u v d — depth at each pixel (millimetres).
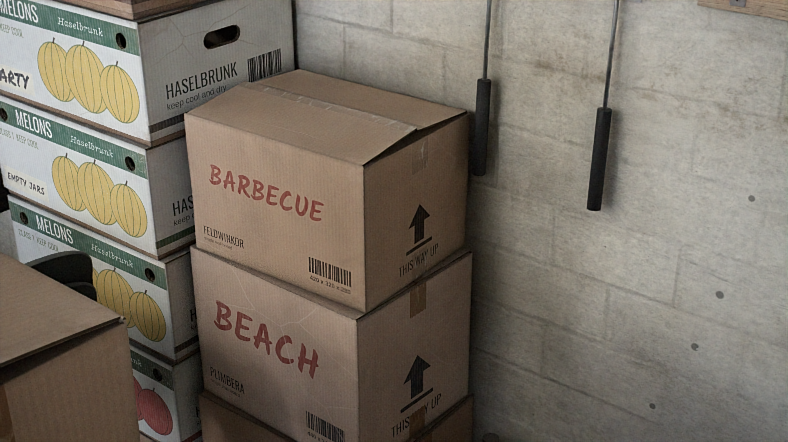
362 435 1968
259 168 1901
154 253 2081
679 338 1880
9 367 801
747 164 1686
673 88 1719
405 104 2001
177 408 2241
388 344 1950
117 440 887
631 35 1733
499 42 1900
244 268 2021
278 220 1920
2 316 844
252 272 2008
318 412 2015
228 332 2120
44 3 2026
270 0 2116
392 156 1809
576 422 2100
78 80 2047
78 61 2025
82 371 836
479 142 1953
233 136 1913
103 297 2272
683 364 1894
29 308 859
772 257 1714
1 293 881
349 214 1808
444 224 2010
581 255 1950
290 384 2044
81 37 1991
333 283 1893
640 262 1875
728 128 1684
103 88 2004
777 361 1774
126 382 876
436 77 2017
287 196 1884
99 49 1969
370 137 1835
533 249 2015
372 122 1881
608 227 1892
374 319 1892
